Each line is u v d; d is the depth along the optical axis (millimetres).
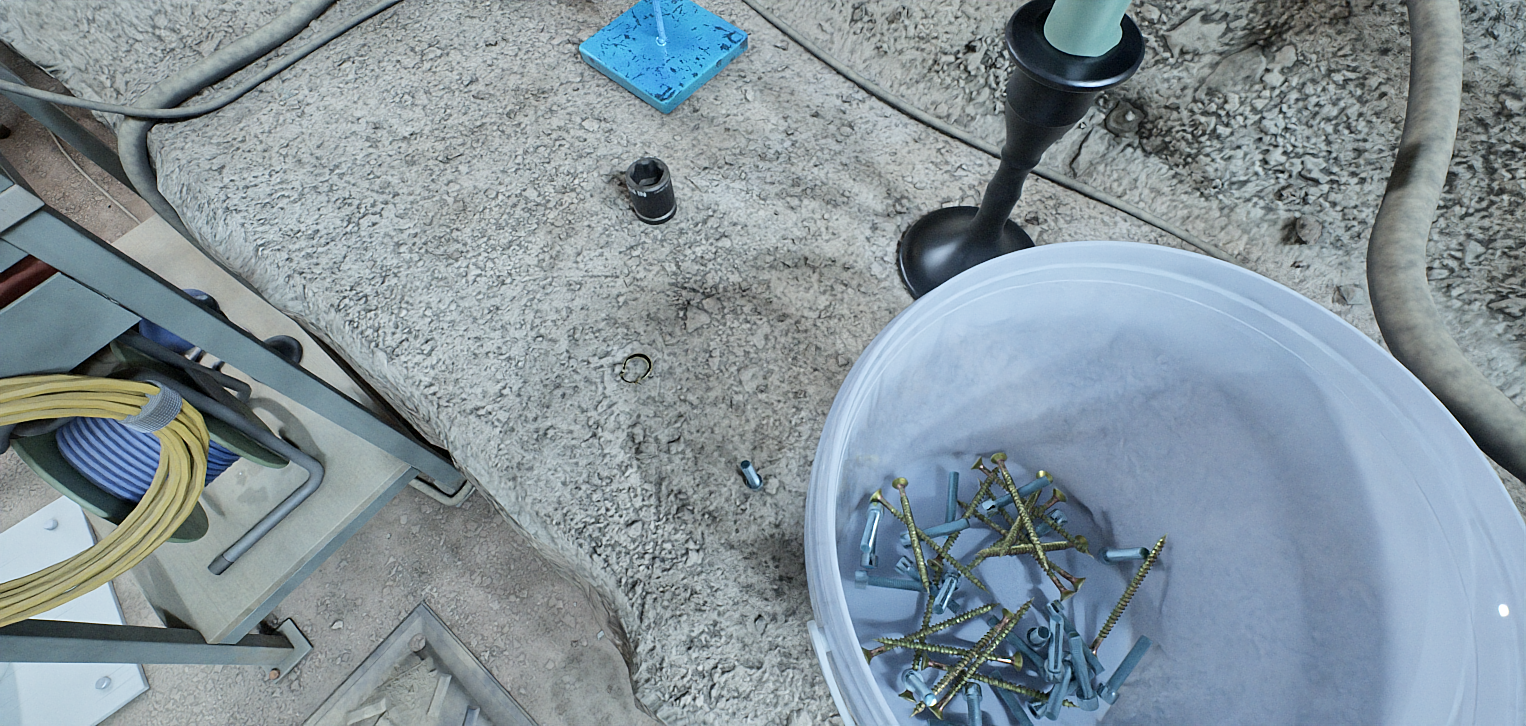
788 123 504
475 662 1124
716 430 397
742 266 448
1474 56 329
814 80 524
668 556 365
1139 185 451
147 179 534
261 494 1064
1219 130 411
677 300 437
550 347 425
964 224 420
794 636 345
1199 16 390
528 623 1156
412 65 544
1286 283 422
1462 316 386
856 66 526
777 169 485
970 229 405
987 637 326
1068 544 345
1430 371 230
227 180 491
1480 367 387
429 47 553
